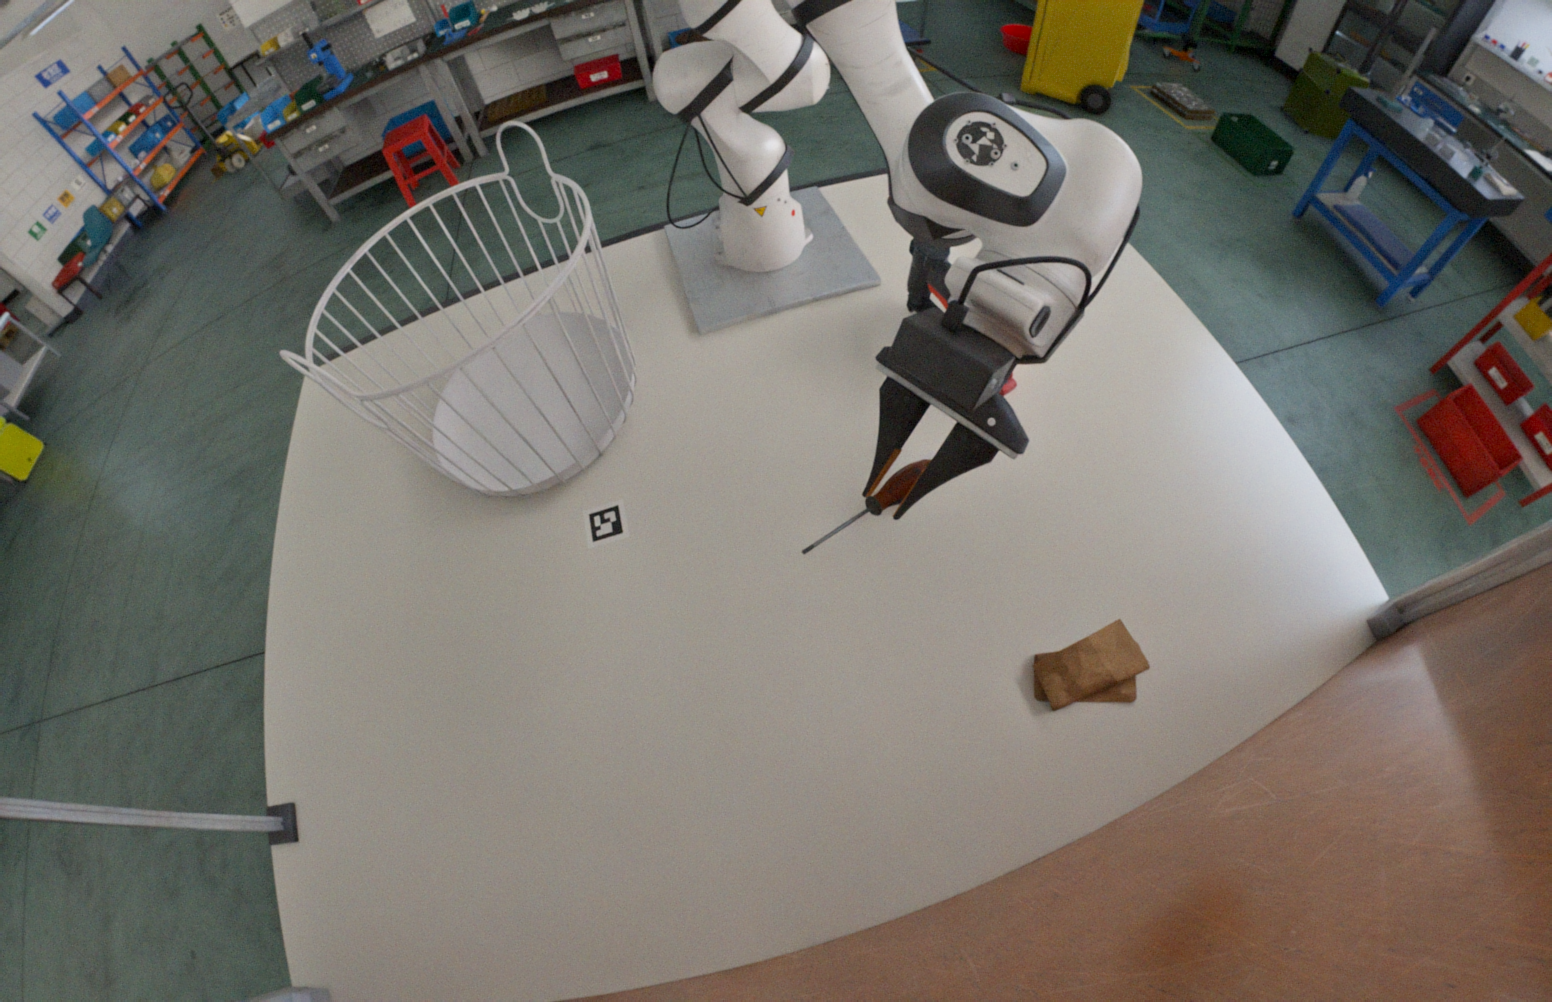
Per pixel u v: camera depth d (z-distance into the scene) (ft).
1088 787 1.861
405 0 7.836
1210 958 0.683
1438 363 5.886
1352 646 1.936
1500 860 0.403
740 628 2.264
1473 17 5.613
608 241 3.496
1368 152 6.442
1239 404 2.569
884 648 2.183
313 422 3.031
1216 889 0.907
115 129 11.425
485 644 2.297
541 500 2.607
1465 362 5.586
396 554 2.536
